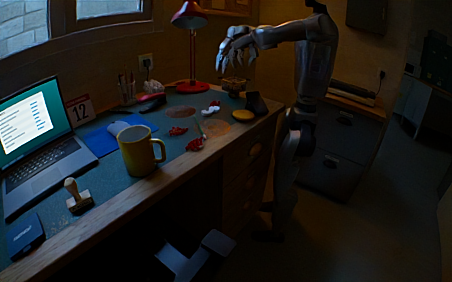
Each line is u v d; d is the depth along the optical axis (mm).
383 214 1191
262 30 505
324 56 590
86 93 732
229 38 875
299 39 511
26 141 419
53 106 494
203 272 199
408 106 2436
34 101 433
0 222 238
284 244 1072
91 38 648
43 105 463
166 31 945
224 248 198
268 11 1466
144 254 555
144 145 415
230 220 887
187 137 601
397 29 908
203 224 938
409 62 2554
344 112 1034
